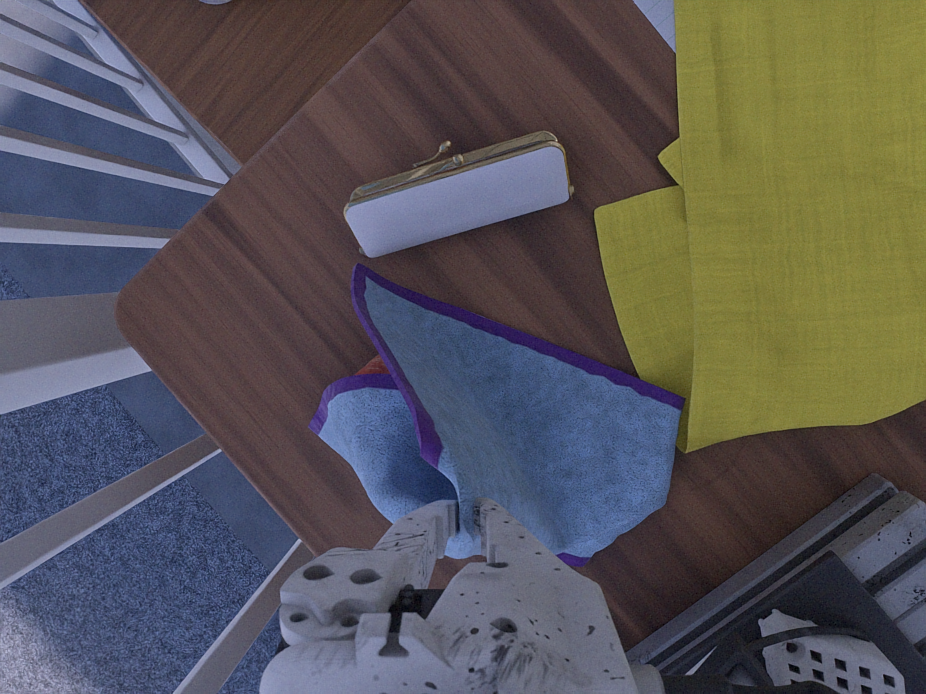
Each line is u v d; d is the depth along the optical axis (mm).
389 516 210
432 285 306
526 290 302
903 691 245
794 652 250
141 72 915
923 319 256
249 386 324
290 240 311
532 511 253
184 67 563
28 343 340
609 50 282
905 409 290
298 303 315
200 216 314
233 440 330
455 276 305
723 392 279
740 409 280
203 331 323
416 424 185
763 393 274
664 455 290
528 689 95
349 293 311
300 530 333
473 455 211
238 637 342
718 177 279
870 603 259
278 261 313
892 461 294
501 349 305
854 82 268
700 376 278
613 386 300
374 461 220
